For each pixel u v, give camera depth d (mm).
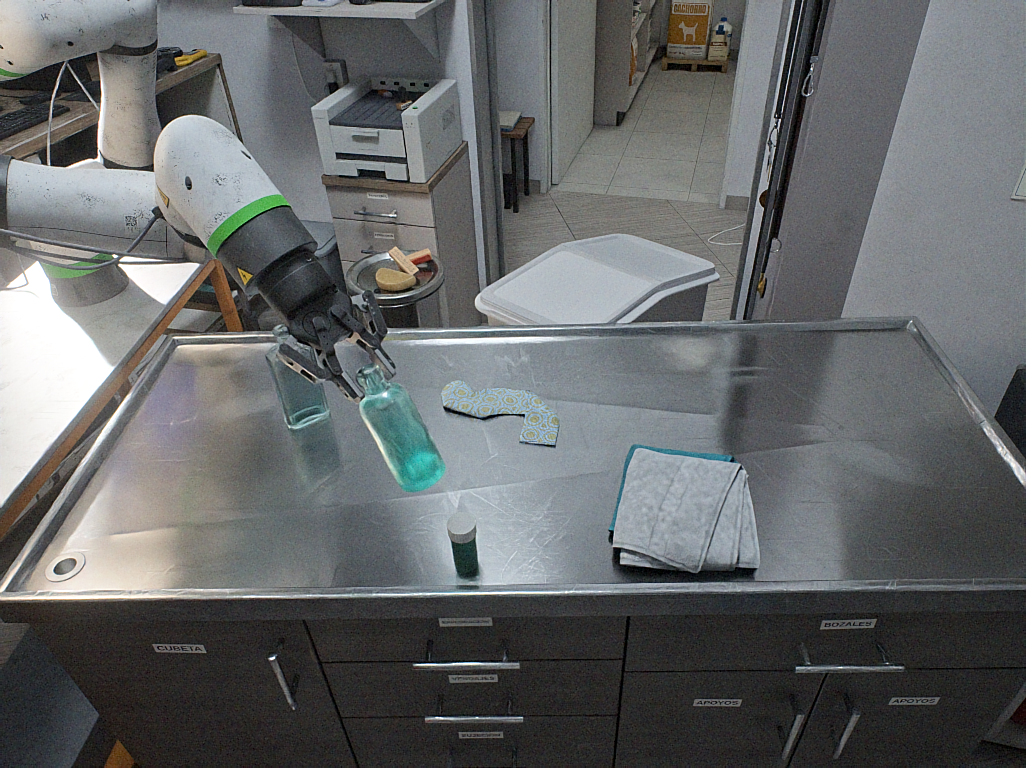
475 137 2610
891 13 1273
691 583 968
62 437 1240
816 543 1031
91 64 2601
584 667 1100
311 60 2600
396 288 2169
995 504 1074
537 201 4036
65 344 1447
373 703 1171
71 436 1265
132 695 1162
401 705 1174
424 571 1017
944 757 1268
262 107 2766
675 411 1261
